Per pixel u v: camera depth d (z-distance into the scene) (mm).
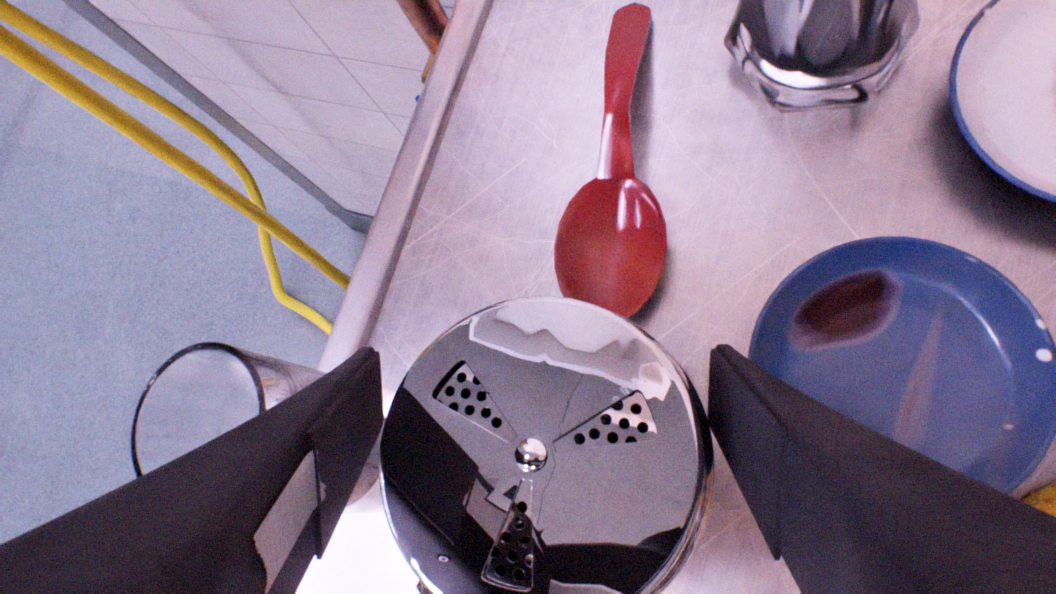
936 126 282
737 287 284
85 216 1486
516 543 152
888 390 253
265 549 103
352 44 644
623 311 282
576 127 319
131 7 718
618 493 149
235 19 670
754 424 135
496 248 313
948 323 254
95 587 76
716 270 288
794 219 286
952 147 279
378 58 654
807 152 292
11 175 1565
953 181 275
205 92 888
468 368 165
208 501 96
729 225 292
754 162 296
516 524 257
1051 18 272
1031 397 237
